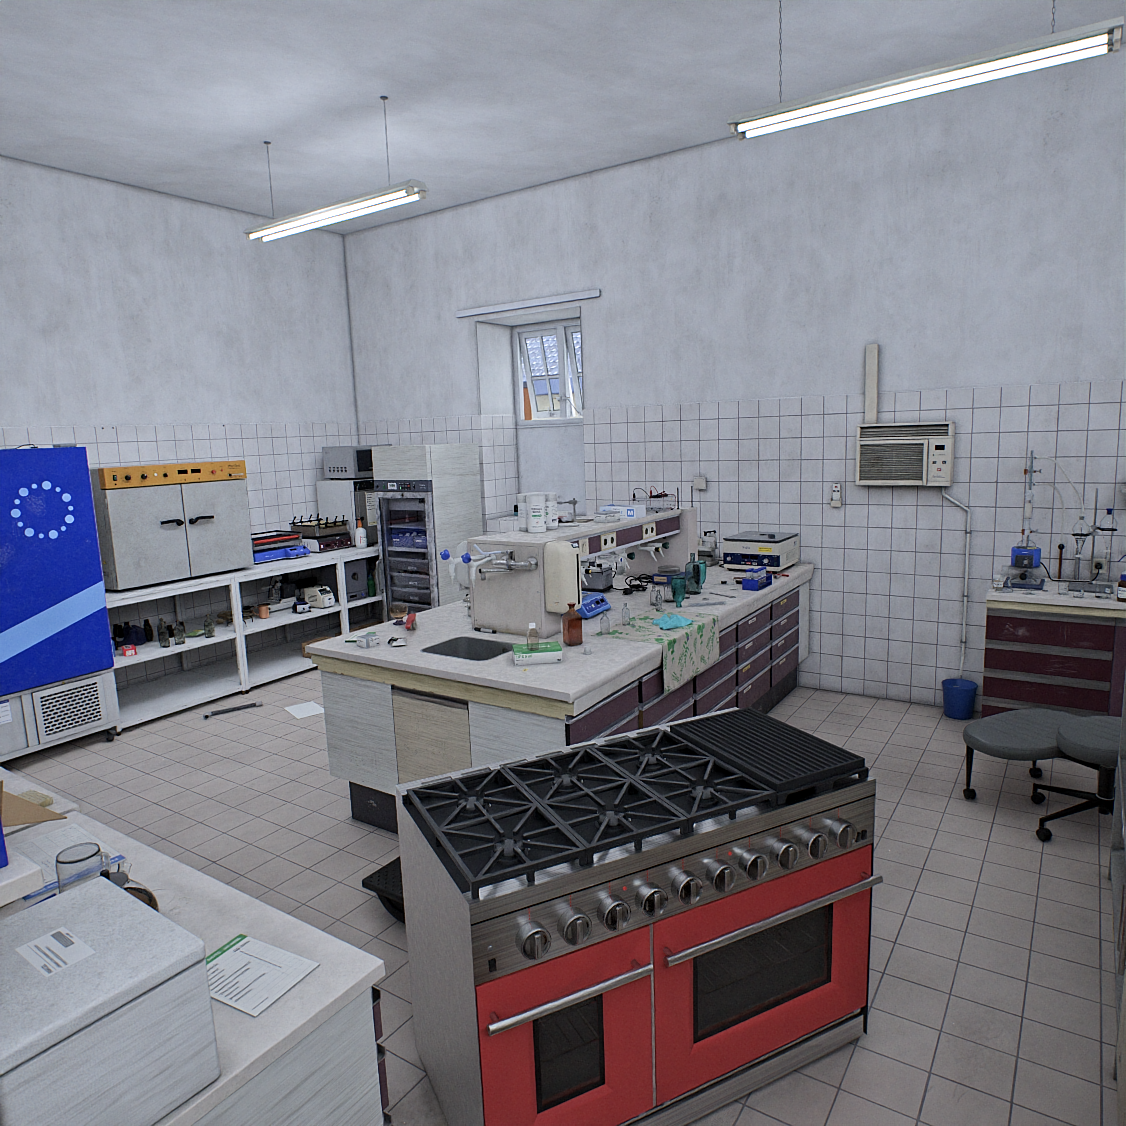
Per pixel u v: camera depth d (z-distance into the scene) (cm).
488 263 657.9
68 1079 99.9
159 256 600.3
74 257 549.9
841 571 534.3
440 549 649.3
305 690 596.0
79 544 477.6
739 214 536.4
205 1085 115.8
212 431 645.1
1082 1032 234.8
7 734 453.8
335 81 425.9
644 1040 196.5
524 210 630.6
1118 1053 208.0
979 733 373.3
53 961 110.6
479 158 554.5
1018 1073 221.1
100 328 567.6
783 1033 219.0
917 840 349.1
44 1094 97.6
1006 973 262.1
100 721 495.7
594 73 428.8
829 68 431.6
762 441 551.0
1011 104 441.5
